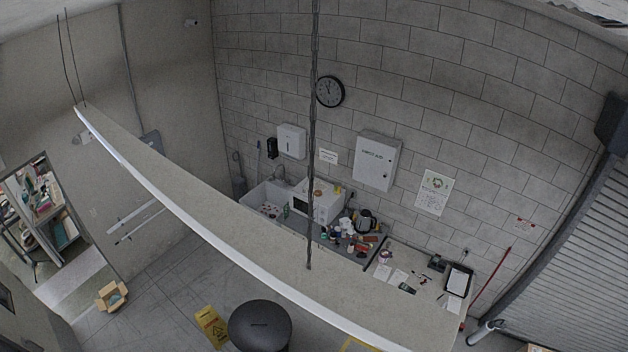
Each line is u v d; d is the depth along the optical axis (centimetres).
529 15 110.3
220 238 56.9
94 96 192.9
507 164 171.4
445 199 220.7
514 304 210.3
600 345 145.0
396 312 43.4
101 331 224.0
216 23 269.6
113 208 251.3
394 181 245.0
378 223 265.5
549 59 115.9
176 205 64.9
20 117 130.2
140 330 240.0
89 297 257.2
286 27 225.5
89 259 307.3
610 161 103.8
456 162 199.0
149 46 223.3
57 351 136.4
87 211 221.0
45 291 240.9
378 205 270.4
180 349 231.8
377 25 180.5
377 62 197.4
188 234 371.4
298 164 308.7
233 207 65.0
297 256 54.0
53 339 145.7
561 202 150.2
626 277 113.6
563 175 142.0
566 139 130.6
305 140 282.4
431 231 246.2
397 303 44.9
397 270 246.0
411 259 256.2
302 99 259.2
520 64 131.9
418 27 163.8
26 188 260.4
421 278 235.7
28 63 120.9
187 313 270.5
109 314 246.1
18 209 207.4
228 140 366.9
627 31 43.5
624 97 86.4
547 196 157.5
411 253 262.4
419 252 263.1
